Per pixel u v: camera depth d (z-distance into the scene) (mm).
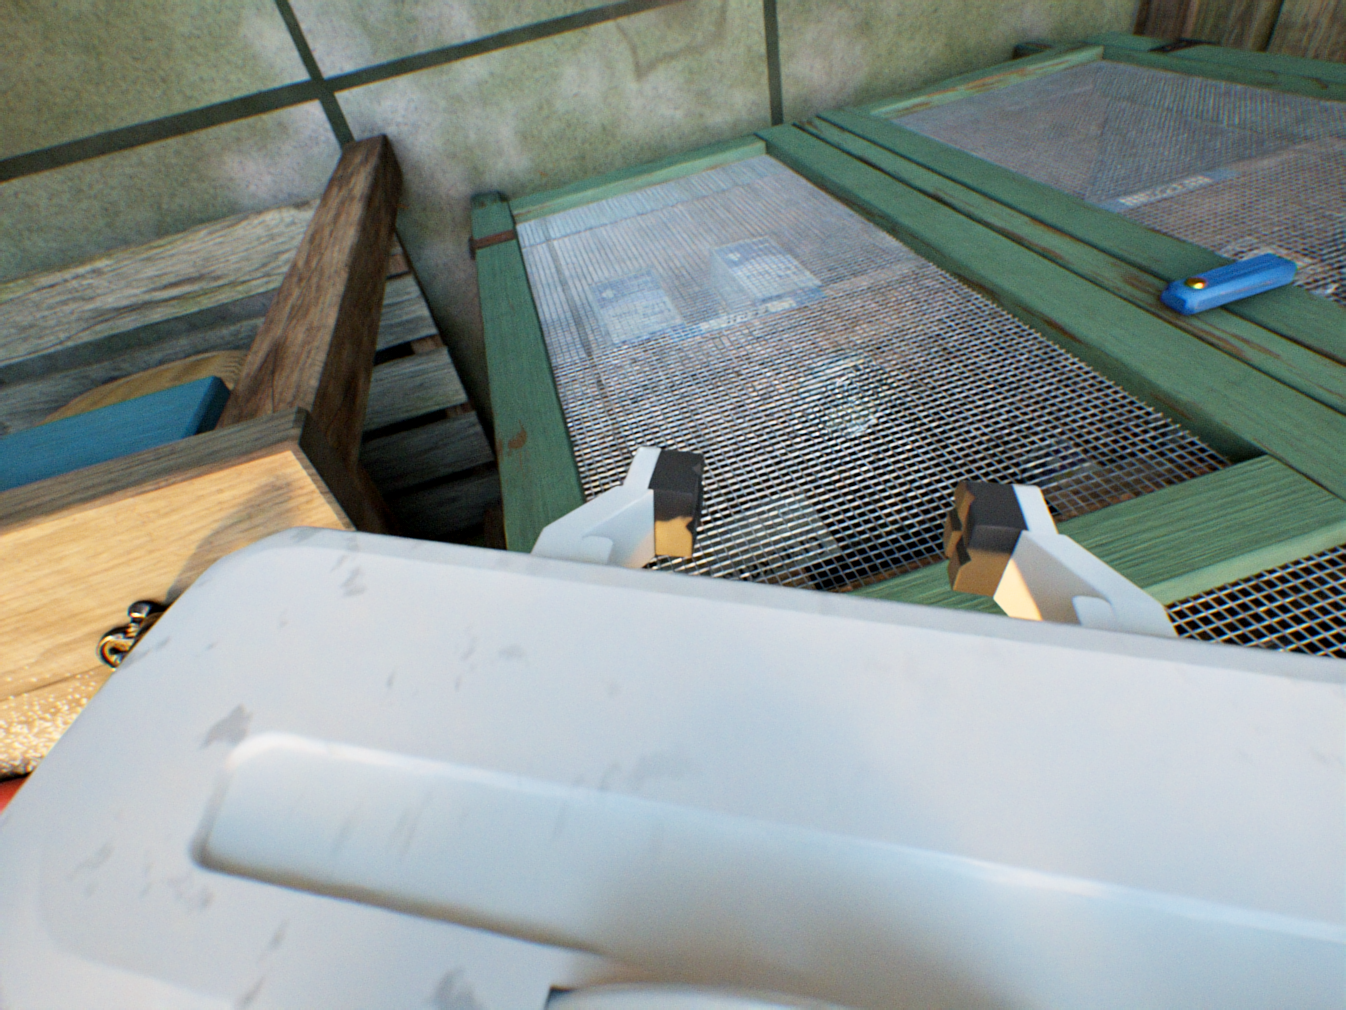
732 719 85
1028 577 126
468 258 1092
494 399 531
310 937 66
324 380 434
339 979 63
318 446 315
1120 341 439
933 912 70
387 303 869
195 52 855
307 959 65
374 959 65
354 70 905
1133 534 328
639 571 106
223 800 80
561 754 81
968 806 76
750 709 86
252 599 101
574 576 104
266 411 401
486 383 1235
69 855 72
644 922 69
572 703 87
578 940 68
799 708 86
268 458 291
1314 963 66
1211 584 315
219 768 80
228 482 294
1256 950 67
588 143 1031
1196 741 81
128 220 947
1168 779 78
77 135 877
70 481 301
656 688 88
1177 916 69
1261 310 435
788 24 997
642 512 136
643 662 91
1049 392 810
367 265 630
